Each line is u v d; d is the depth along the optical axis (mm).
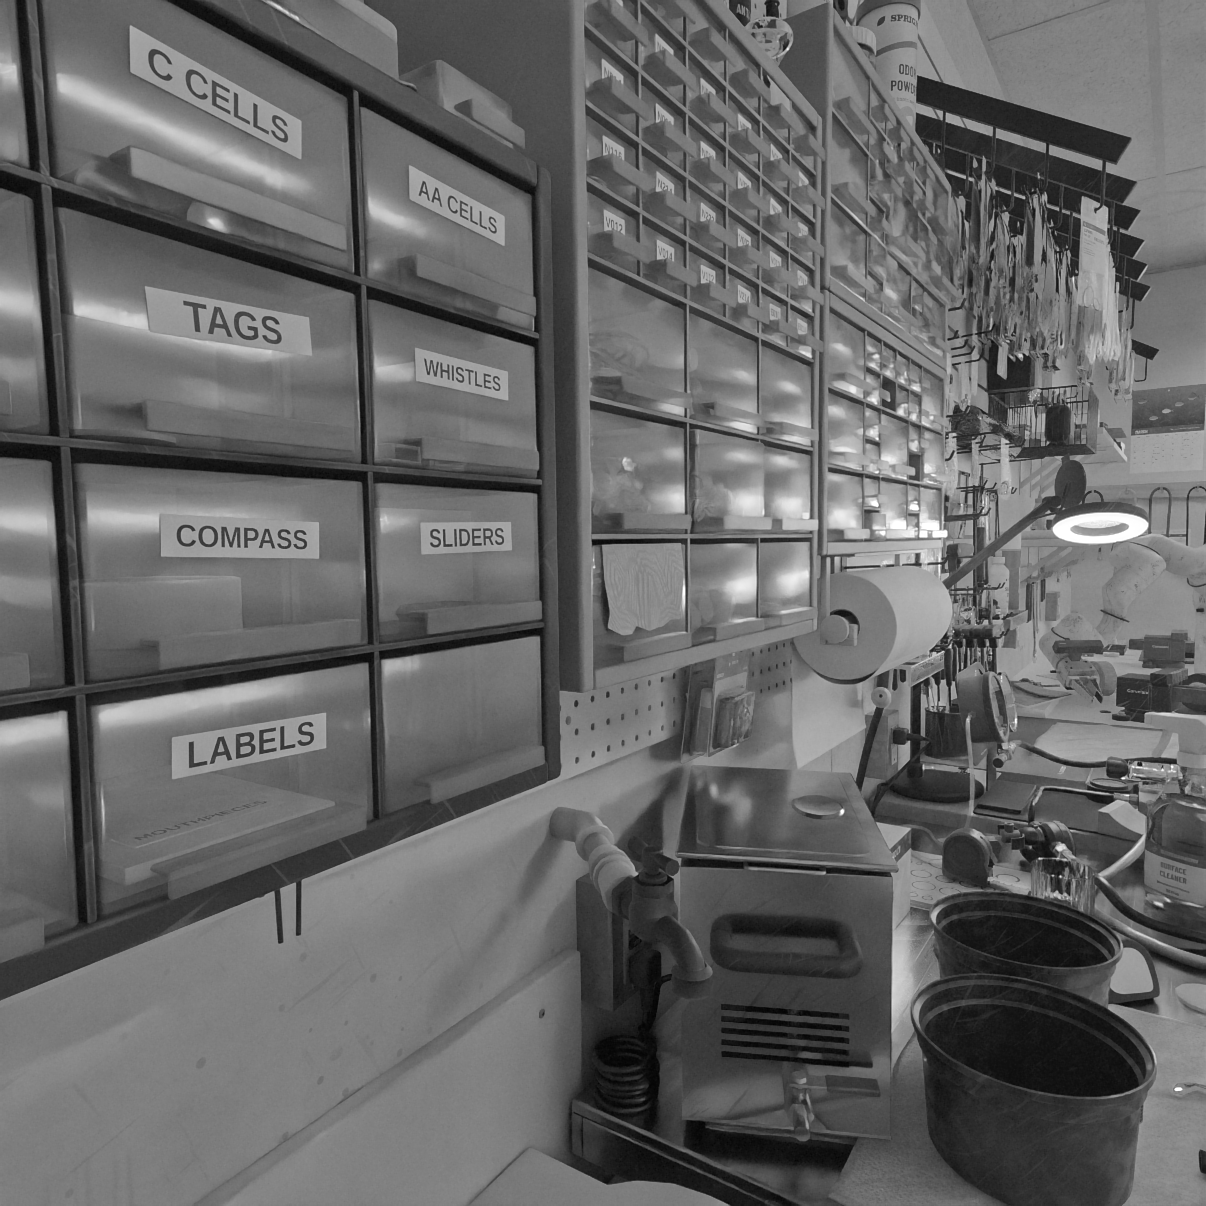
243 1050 517
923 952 1022
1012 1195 632
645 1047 779
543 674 456
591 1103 756
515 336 435
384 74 352
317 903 557
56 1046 431
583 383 473
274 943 531
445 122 381
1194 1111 741
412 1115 612
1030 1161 622
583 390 474
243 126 302
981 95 1246
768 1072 696
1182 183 3029
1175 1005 908
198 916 296
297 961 546
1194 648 3002
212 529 297
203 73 290
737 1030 811
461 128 389
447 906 657
